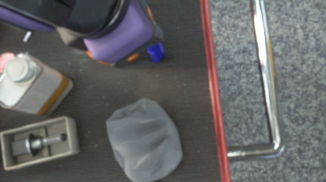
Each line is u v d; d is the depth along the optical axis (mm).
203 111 519
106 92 538
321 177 1294
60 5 225
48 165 526
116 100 534
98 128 529
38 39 563
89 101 538
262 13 521
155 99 529
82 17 276
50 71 463
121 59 341
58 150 525
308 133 1324
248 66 1388
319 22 1393
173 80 531
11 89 441
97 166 519
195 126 516
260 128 1342
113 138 507
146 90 532
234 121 1356
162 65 537
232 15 1431
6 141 512
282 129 491
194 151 510
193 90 526
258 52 517
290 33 1396
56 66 552
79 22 276
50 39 561
